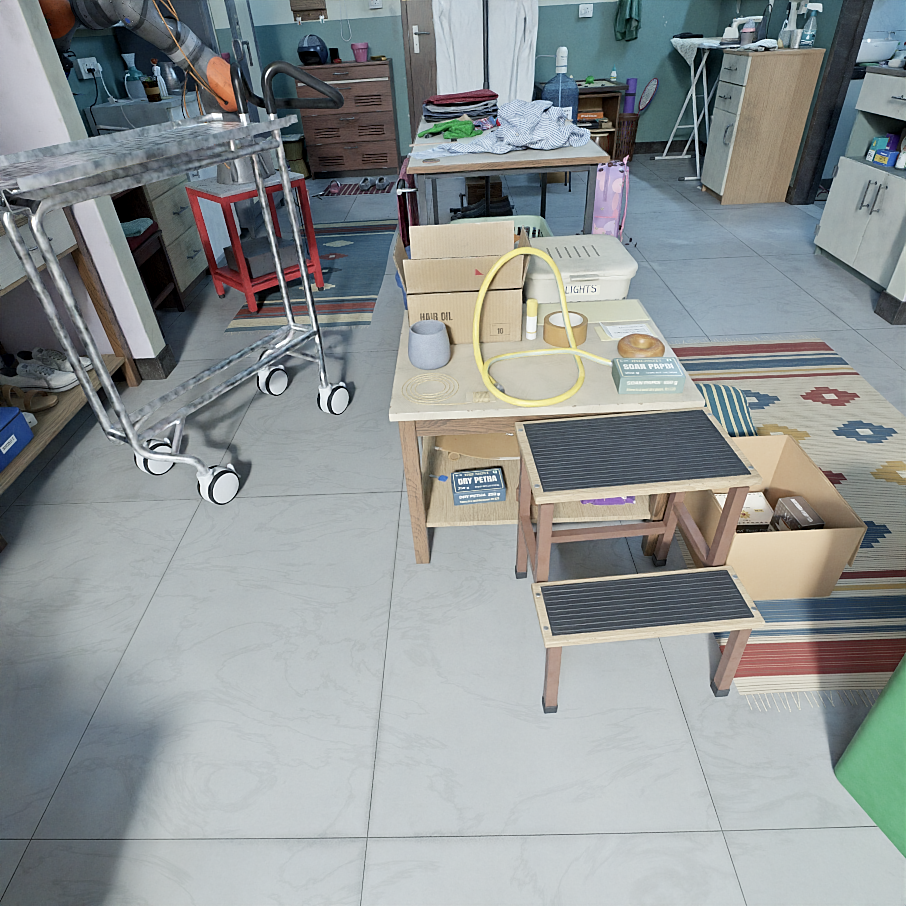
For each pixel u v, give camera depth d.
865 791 0.954
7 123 1.792
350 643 1.301
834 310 2.511
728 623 1.011
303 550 1.538
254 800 1.045
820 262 2.964
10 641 1.352
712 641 1.253
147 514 1.688
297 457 1.870
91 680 1.259
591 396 1.197
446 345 1.293
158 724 1.170
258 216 3.806
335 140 4.956
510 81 2.851
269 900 0.922
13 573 1.527
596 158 1.805
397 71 4.946
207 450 1.928
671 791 1.019
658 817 0.987
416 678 1.223
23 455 1.728
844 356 2.192
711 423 1.113
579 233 3.544
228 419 2.074
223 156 1.506
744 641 1.054
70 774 1.098
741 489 1.007
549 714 1.144
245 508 1.685
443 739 1.116
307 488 1.742
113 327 2.153
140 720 1.179
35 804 1.057
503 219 2.533
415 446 1.253
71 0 2.116
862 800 0.966
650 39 4.796
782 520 1.367
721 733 1.094
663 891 0.903
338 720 1.158
